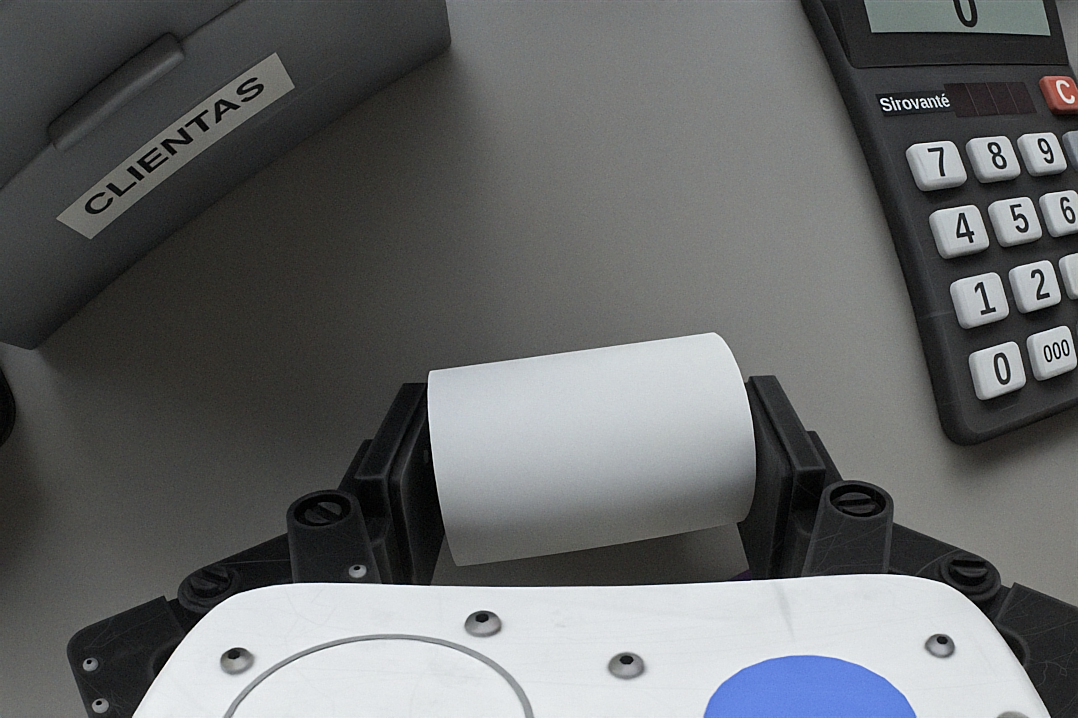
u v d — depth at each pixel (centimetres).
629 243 17.5
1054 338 16.0
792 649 6.6
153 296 17.0
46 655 15.4
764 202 17.8
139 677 8.2
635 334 17.2
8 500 16.0
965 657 6.2
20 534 15.9
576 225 17.5
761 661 6.5
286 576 10.3
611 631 7.2
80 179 12.7
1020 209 16.6
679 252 17.5
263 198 17.5
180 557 16.0
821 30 18.0
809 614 7.2
